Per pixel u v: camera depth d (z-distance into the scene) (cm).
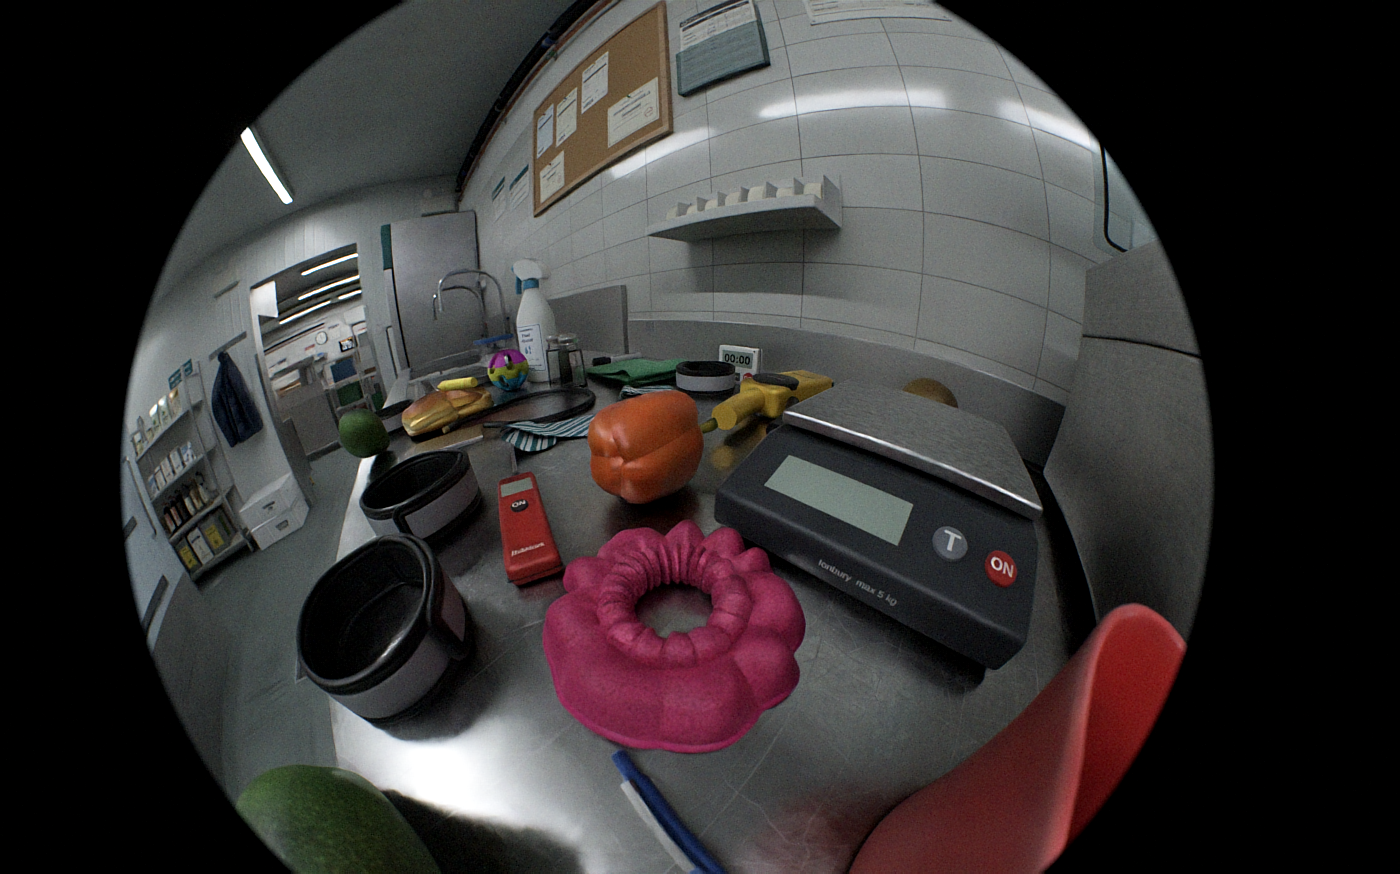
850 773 6.9
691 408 20.6
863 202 30.2
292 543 126.5
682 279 62.0
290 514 134.5
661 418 18.6
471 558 17.4
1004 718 5.9
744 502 17.1
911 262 30.1
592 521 20.7
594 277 83.4
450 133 94.4
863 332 40.8
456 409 40.4
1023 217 13.3
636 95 40.2
